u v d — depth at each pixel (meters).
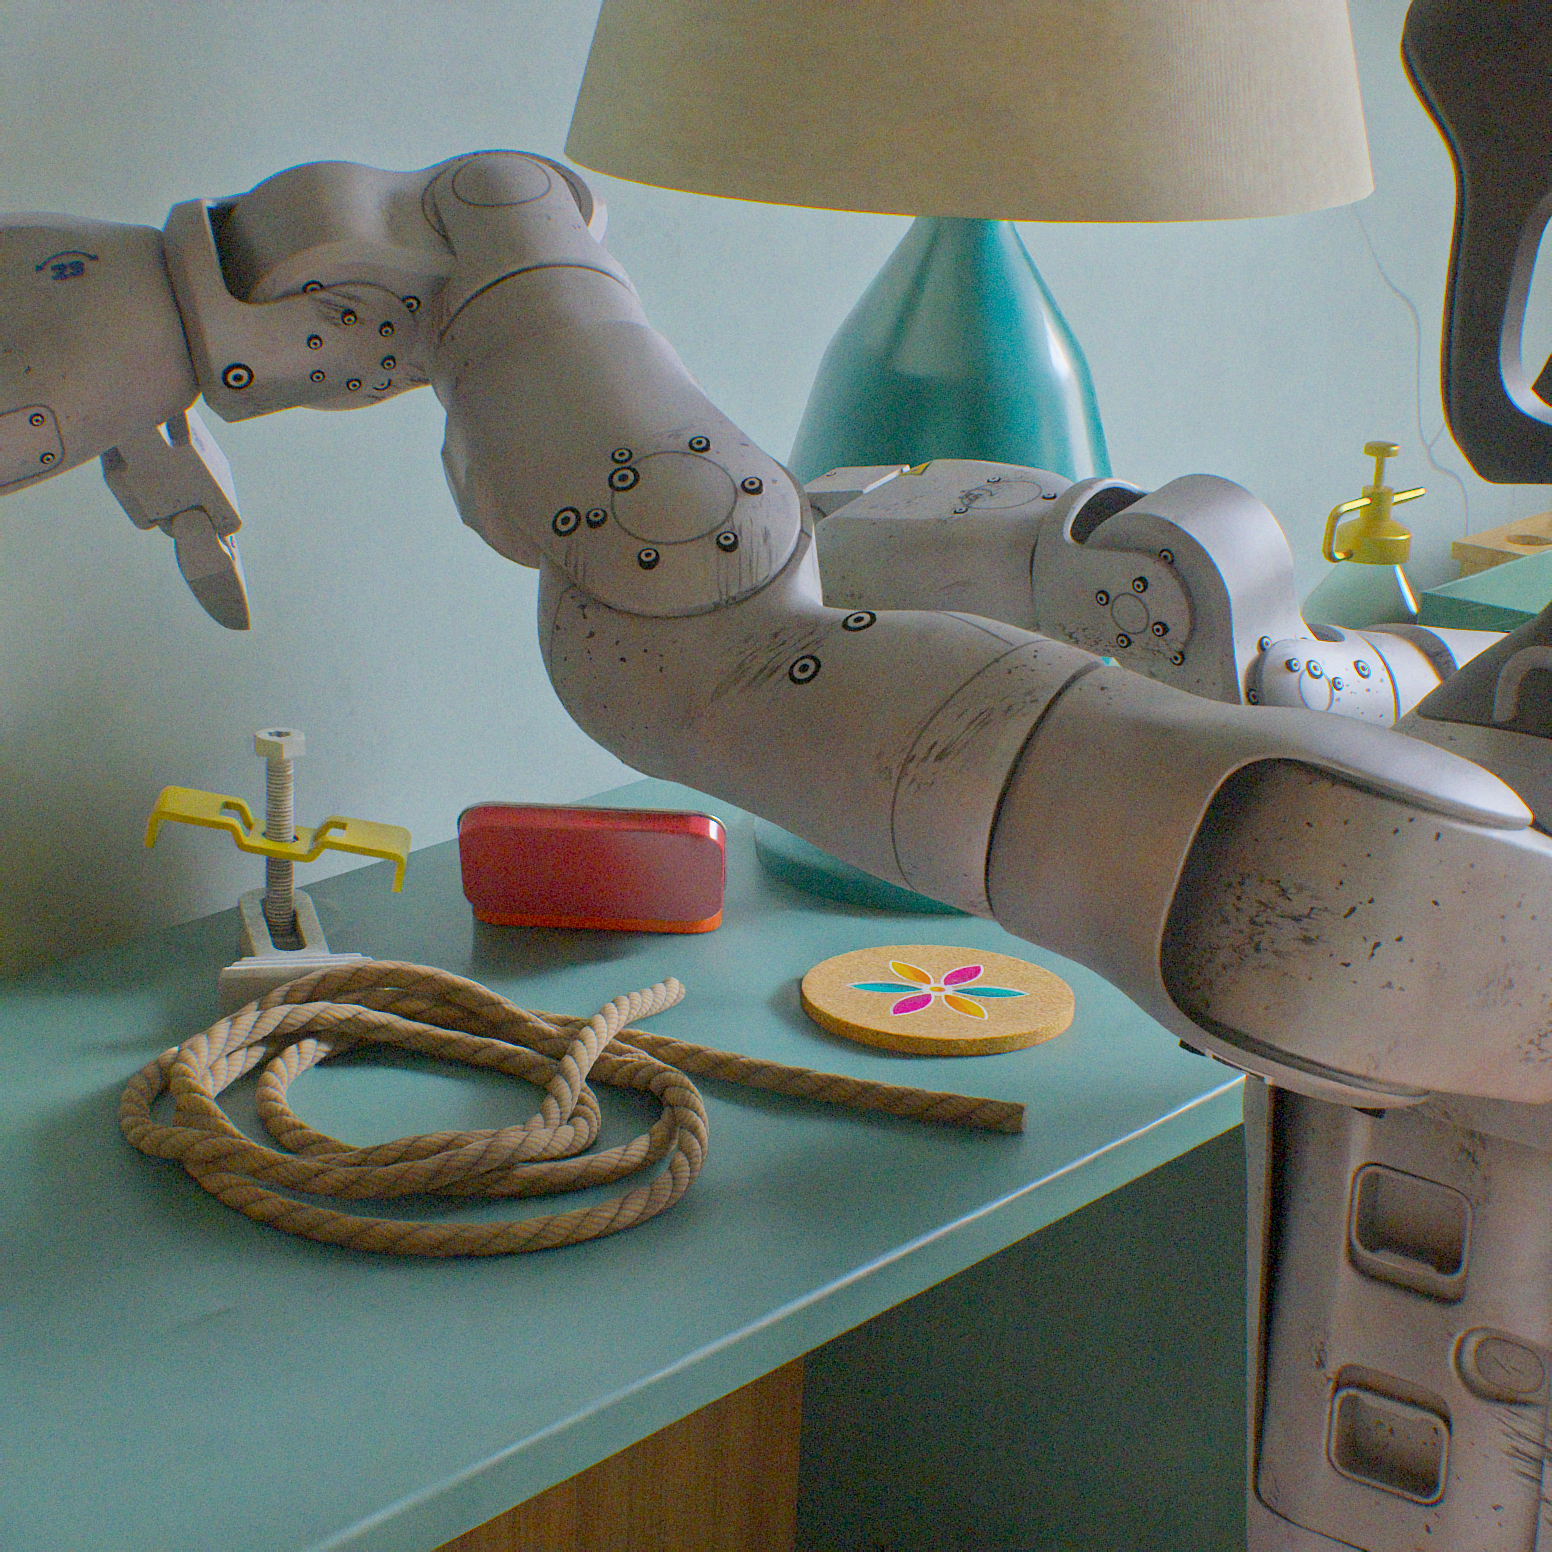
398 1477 0.898
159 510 0.985
